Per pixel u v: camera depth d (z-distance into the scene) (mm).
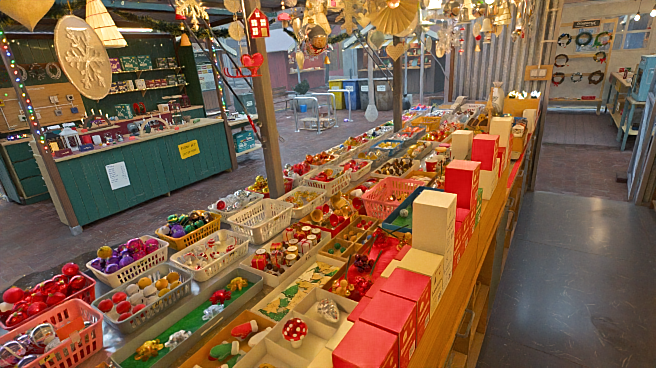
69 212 3655
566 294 2320
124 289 1088
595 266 2577
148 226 3821
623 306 2181
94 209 3879
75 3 1887
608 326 2041
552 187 4013
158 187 4484
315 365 582
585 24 7260
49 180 3809
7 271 3140
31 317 1021
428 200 692
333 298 844
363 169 2031
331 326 798
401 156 2309
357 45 13507
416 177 1928
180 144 4663
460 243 821
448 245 709
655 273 2454
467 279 1010
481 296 1741
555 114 7803
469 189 858
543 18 3379
